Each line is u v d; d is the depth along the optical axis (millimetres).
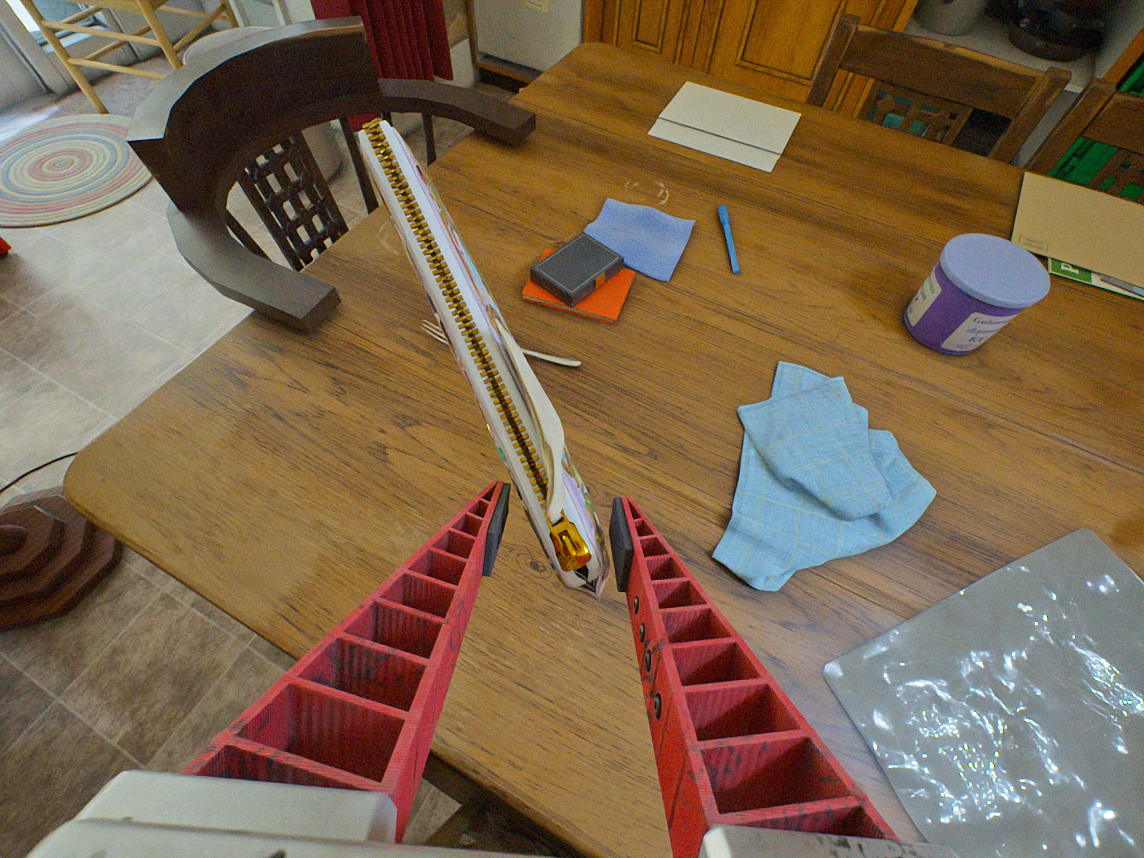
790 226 813
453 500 548
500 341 144
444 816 1009
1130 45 1496
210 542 513
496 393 135
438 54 2025
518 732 441
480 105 878
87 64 1997
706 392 637
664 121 953
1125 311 749
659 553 124
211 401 597
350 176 2039
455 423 597
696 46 2014
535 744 437
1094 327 729
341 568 506
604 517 546
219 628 1165
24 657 1117
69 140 2064
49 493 1279
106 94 2257
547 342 666
